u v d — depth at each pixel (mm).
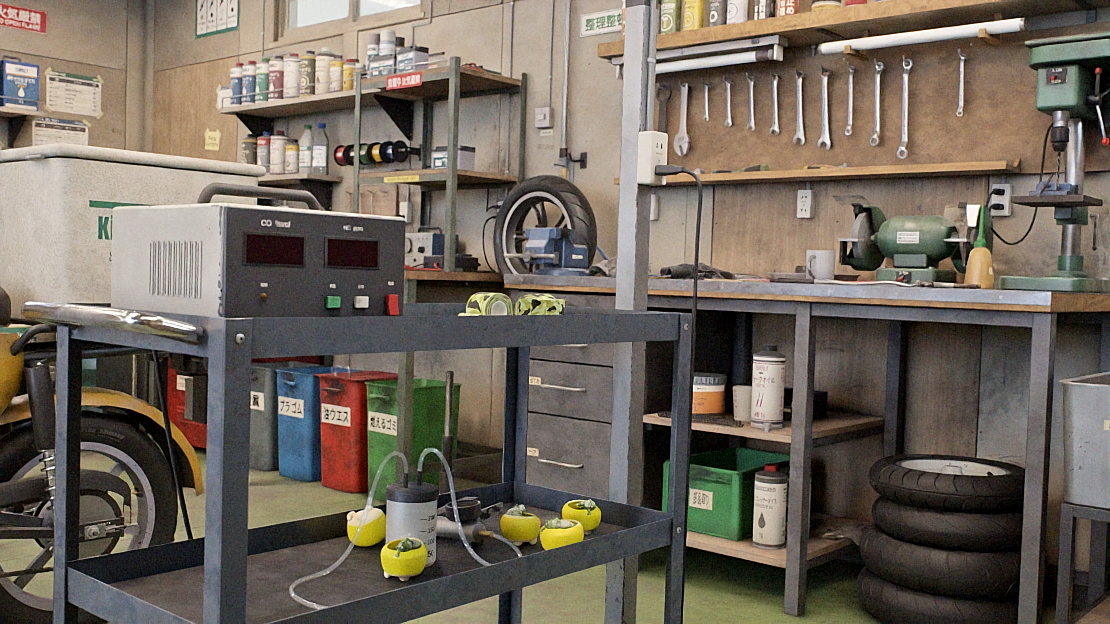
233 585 1046
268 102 4891
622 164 1796
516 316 1339
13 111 5367
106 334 1191
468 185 4326
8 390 2132
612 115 3894
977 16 2947
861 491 3272
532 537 1561
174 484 2499
